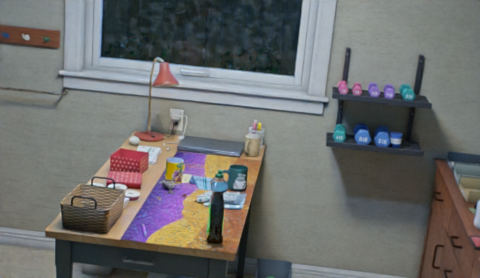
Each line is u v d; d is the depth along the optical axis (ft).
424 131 14.124
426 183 14.394
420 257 14.819
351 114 14.204
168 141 14.296
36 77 14.765
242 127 14.534
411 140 14.201
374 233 14.798
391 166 14.386
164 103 14.592
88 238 10.084
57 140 15.075
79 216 10.115
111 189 10.794
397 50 13.775
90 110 14.816
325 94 14.160
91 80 14.597
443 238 12.754
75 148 15.075
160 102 14.596
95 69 14.828
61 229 10.182
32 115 14.993
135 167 12.291
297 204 14.828
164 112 14.642
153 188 11.882
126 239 10.026
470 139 14.060
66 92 14.752
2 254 15.346
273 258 15.207
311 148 14.481
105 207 10.863
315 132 14.385
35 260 15.206
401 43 13.732
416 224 14.643
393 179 14.452
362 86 14.034
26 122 15.050
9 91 14.913
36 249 15.677
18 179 15.415
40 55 14.631
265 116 14.418
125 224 10.499
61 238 10.133
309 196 14.752
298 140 14.469
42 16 14.413
